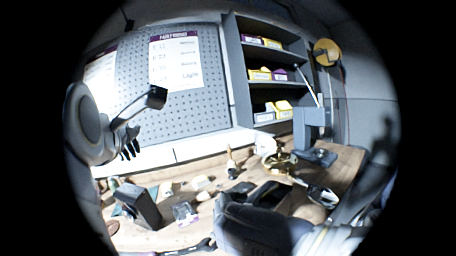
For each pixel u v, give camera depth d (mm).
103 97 405
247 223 90
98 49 300
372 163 1145
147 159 538
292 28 885
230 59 640
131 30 384
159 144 604
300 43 726
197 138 688
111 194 400
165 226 285
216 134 730
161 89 118
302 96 905
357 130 1474
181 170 651
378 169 956
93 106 51
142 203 251
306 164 559
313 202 285
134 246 166
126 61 433
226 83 710
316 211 266
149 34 462
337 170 418
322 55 928
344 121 1665
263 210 97
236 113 733
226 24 562
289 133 979
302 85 730
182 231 274
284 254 55
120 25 335
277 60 776
